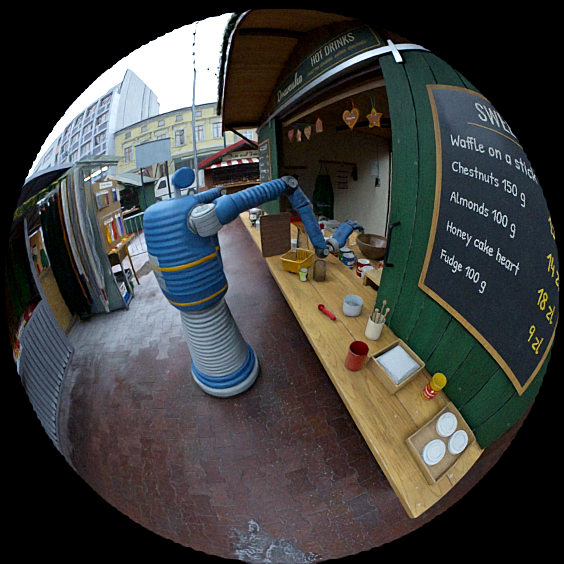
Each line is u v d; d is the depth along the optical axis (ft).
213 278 3.372
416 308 1.907
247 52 2.209
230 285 9.516
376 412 1.522
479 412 0.872
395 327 2.308
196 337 4.019
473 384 1.060
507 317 0.741
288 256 4.428
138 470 2.302
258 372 5.339
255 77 3.510
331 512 1.921
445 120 0.766
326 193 9.052
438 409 1.328
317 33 1.181
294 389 5.005
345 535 1.147
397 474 0.897
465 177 0.897
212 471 2.910
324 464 3.109
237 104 4.964
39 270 6.479
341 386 1.844
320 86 2.223
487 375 0.906
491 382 0.836
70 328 6.496
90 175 4.389
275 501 2.327
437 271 1.507
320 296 3.162
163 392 4.699
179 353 6.056
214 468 2.992
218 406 4.536
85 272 5.724
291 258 4.076
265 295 8.716
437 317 1.603
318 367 5.565
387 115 5.635
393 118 1.343
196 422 4.048
